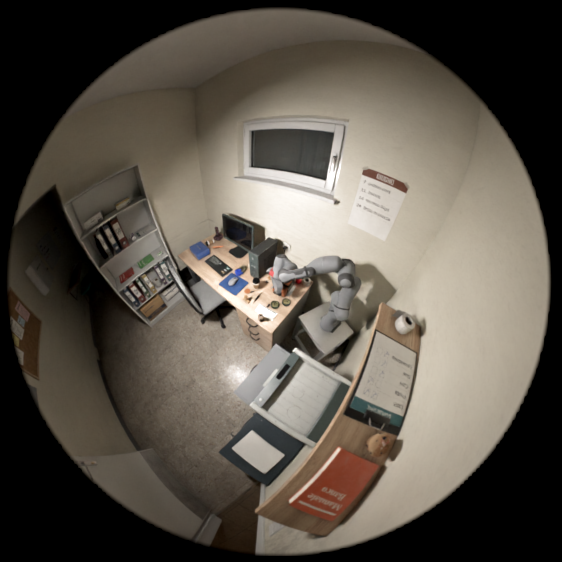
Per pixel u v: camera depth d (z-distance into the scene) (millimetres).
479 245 239
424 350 393
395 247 878
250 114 811
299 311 1709
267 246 1351
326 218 1101
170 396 1200
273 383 715
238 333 1850
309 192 1008
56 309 627
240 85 618
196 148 1340
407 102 271
